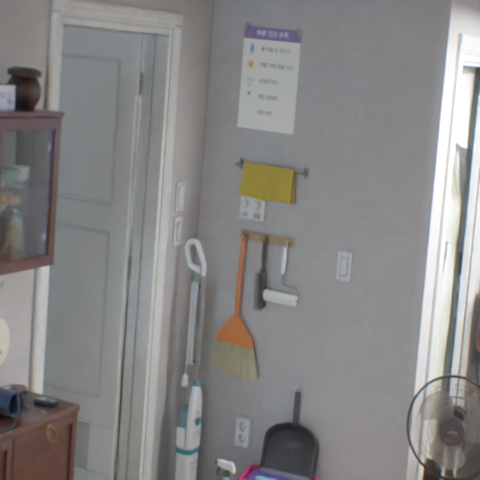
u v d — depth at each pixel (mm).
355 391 5596
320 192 5601
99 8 4871
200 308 5737
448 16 5262
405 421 5495
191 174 5792
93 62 5570
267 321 5777
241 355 5795
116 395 5662
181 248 5793
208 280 5908
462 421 5427
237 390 5880
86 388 5729
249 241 5789
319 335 5658
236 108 5767
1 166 4123
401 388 5492
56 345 5783
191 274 5919
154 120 5503
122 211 5568
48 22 4608
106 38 5531
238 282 5773
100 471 5733
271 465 5695
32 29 4523
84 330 5708
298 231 5667
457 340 6331
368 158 5481
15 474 4182
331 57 5526
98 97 5574
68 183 5681
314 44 5559
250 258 5794
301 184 5642
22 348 4716
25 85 4286
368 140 5474
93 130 5599
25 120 4214
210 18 5772
